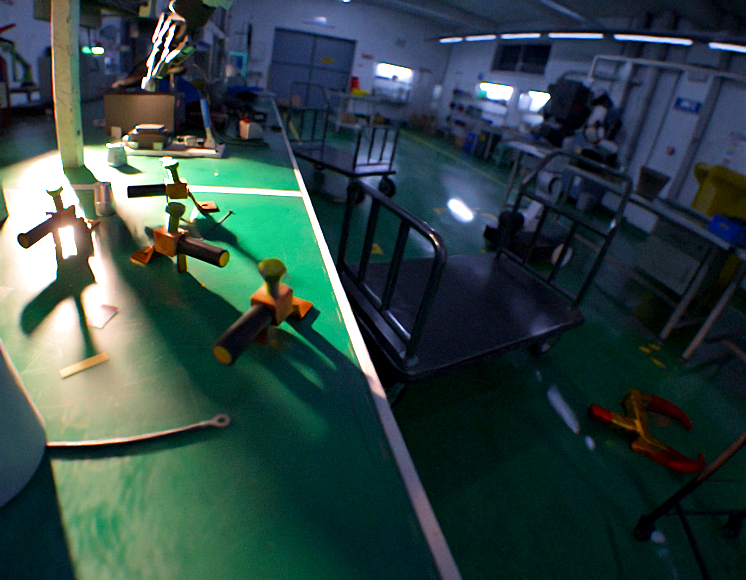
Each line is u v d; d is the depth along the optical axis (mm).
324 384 274
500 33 6195
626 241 4224
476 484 1038
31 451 150
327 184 3530
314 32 8825
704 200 2773
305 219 553
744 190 2271
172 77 867
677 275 1920
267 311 274
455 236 2922
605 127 4981
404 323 1234
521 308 1479
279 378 270
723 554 805
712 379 1763
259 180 689
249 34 2659
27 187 487
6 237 347
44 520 134
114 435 193
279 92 9739
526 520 939
